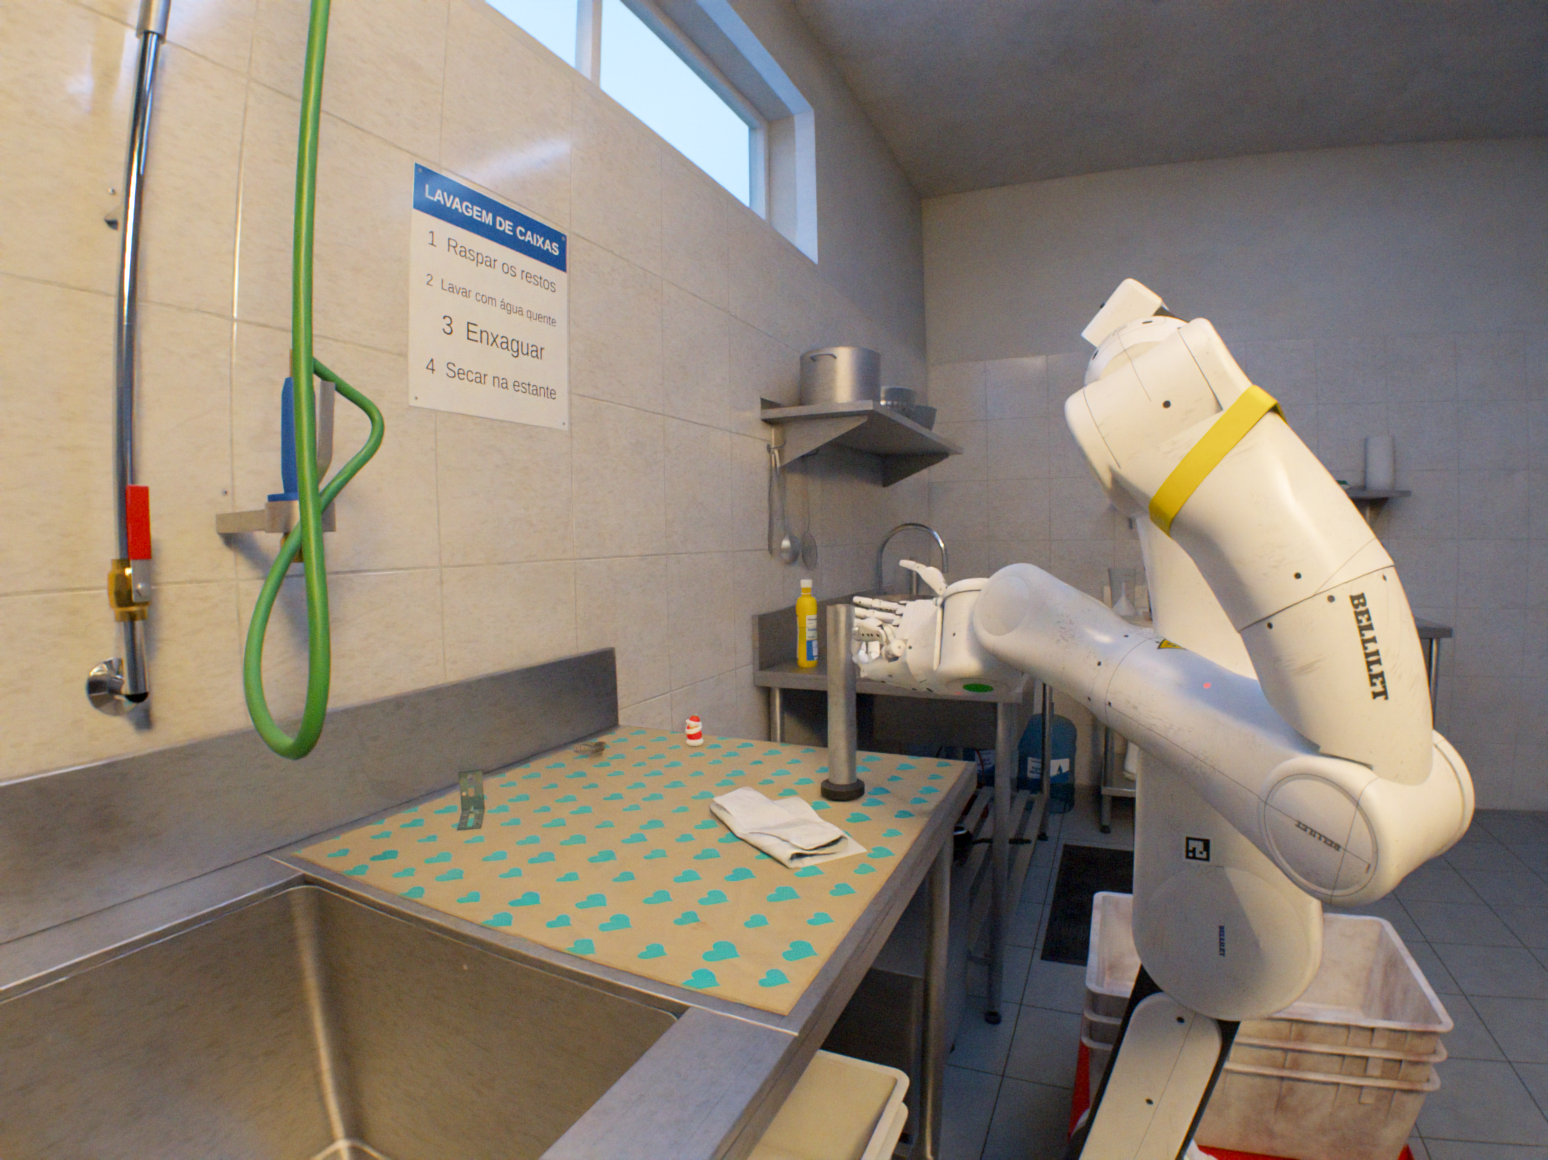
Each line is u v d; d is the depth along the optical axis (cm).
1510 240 260.5
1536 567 266.2
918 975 127.5
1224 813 43.5
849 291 266.1
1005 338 355.6
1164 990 59.4
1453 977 172.4
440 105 100.3
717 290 177.9
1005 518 361.4
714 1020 51.7
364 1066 72.5
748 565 194.7
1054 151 313.0
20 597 57.5
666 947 61.9
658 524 156.6
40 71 54.4
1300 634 36.4
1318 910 52.4
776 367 209.2
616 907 69.0
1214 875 56.7
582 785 105.2
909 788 102.1
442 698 103.1
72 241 59.7
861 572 278.7
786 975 57.5
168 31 64.9
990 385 360.1
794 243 240.7
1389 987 119.3
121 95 61.8
